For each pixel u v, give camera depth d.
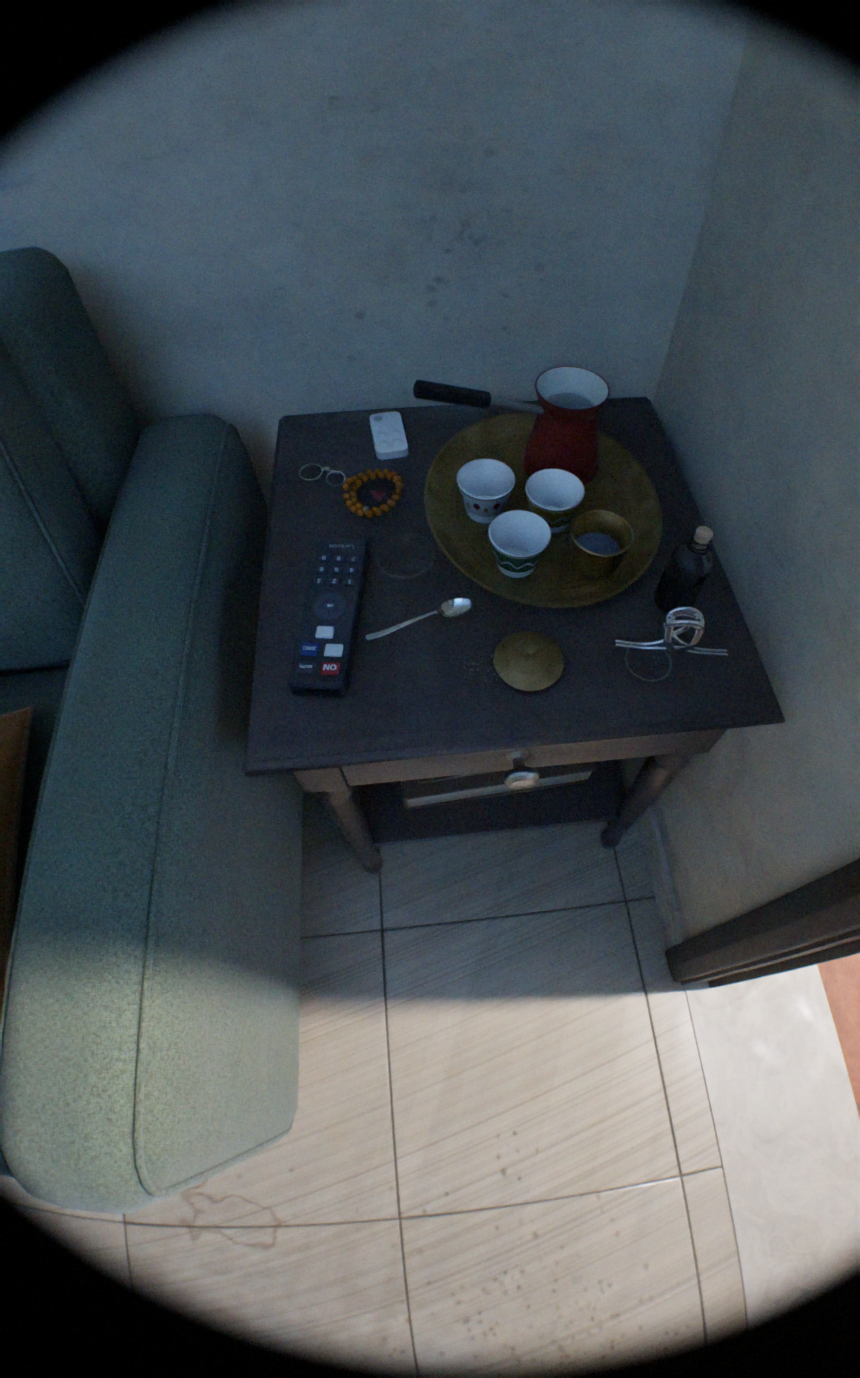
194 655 0.563
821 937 0.547
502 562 0.613
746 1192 0.785
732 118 0.552
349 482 0.691
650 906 1.006
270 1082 0.596
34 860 0.443
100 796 0.466
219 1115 0.461
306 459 0.731
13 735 0.606
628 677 0.582
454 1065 0.878
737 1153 0.814
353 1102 0.847
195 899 0.479
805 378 0.518
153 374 0.738
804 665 0.568
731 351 0.637
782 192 0.502
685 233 0.666
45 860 0.439
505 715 0.558
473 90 0.527
